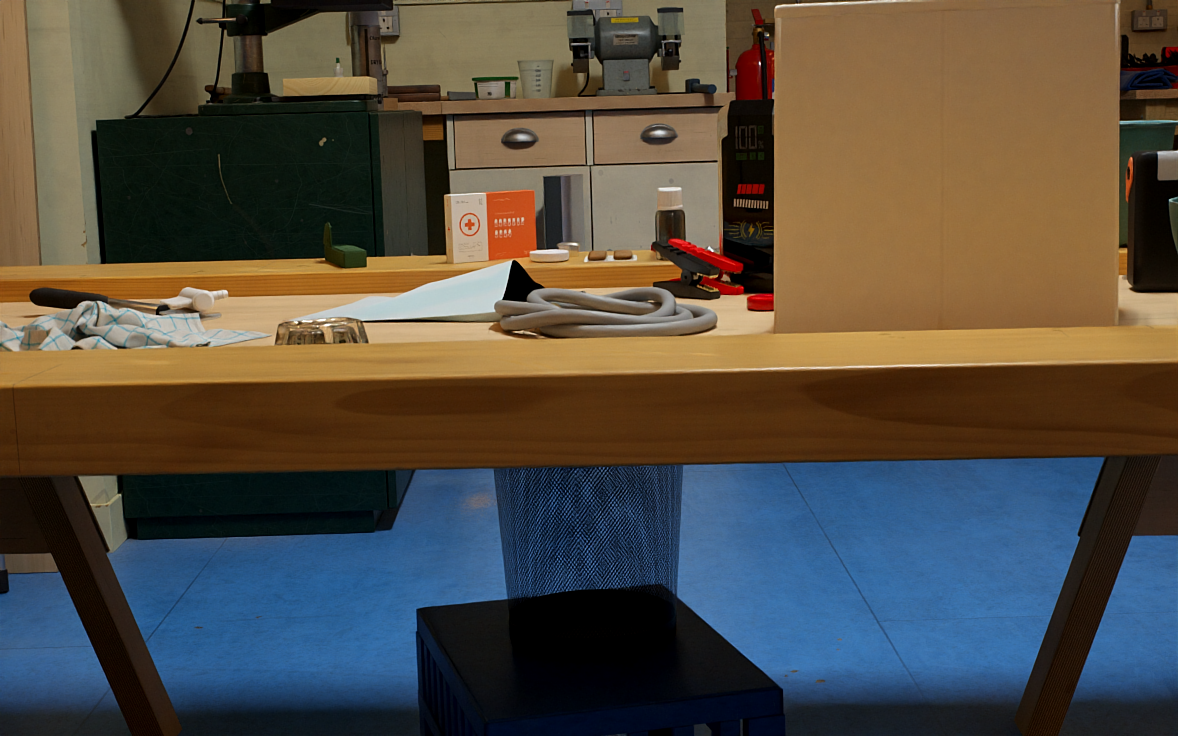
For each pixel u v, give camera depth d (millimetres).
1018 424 1328
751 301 1938
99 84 3540
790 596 3050
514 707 1784
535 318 1759
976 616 2901
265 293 2256
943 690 2547
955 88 1598
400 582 3216
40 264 3312
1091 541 2277
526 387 1343
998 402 1326
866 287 1649
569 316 1741
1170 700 2477
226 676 2709
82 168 3397
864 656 2712
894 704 2495
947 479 3932
